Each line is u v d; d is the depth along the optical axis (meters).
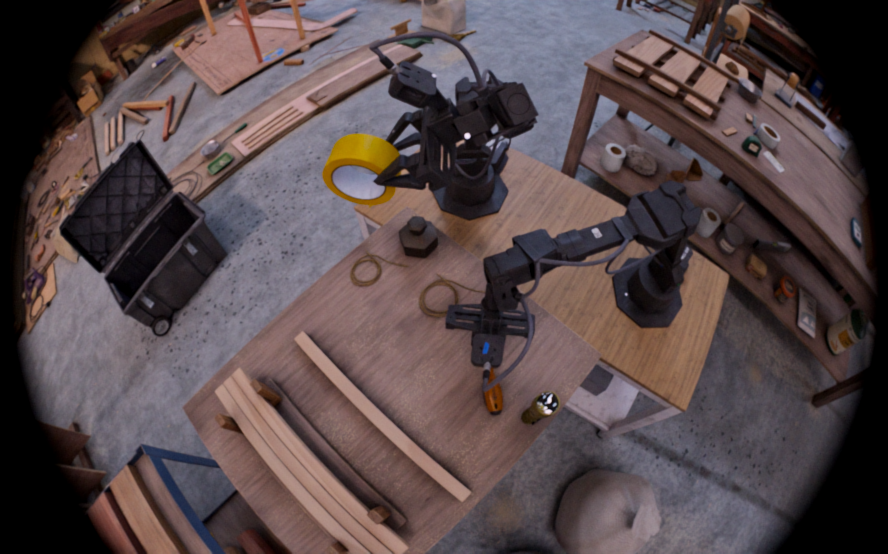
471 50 2.656
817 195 0.927
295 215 1.873
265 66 2.644
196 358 1.501
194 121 2.419
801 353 1.396
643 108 1.200
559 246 0.568
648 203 0.585
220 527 1.016
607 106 2.295
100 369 1.445
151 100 2.765
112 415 1.328
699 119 1.077
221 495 1.205
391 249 0.869
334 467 0.625
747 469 1.163
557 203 1.084
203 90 2.668
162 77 3.020
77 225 1.180
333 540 0.568
